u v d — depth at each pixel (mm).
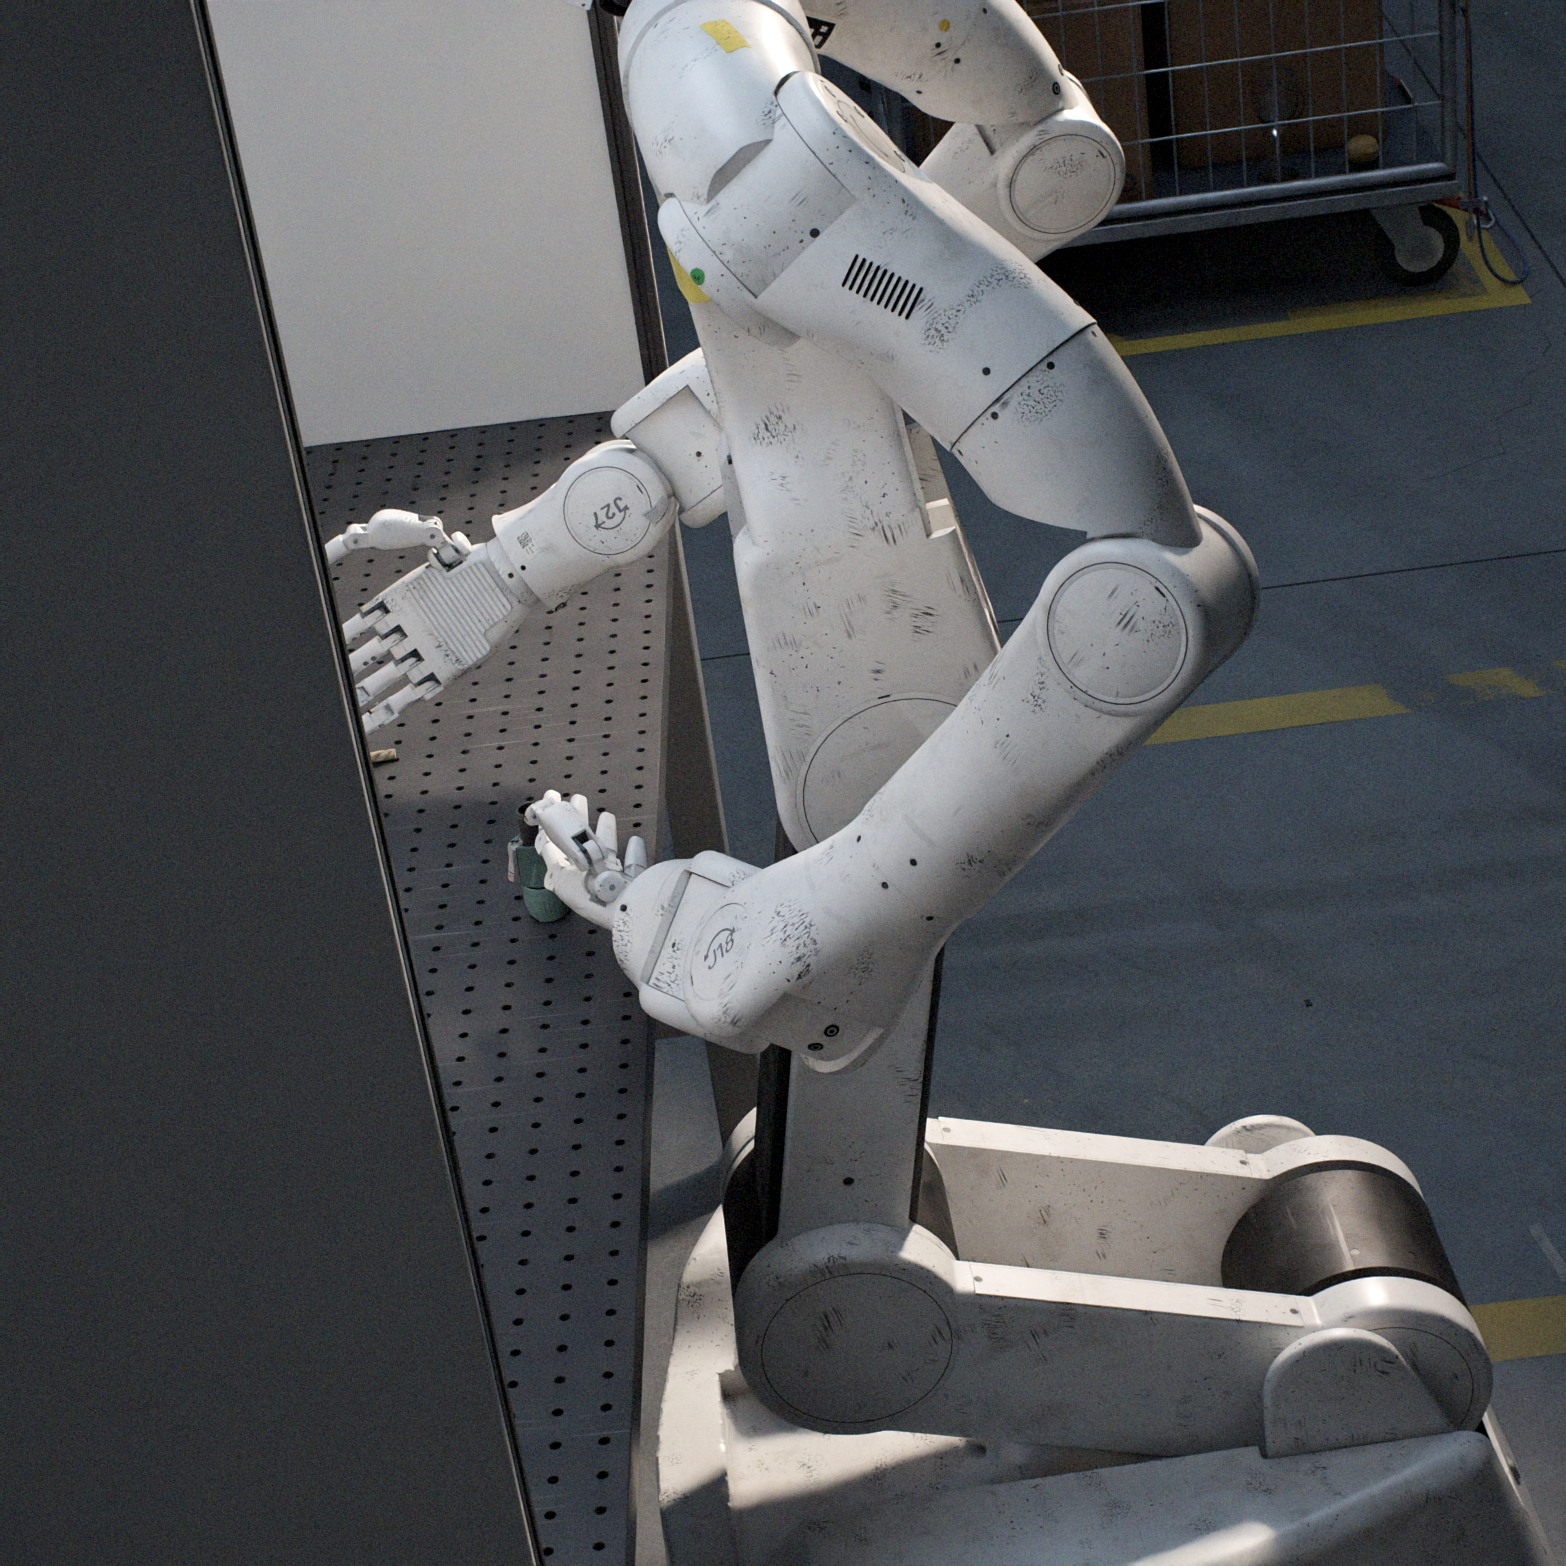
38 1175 1181
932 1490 2282
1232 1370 2149
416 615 2221
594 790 2205
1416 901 3380
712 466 2161
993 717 1586
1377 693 3759
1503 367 4485
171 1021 1147
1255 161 4770
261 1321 1217
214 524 1047
